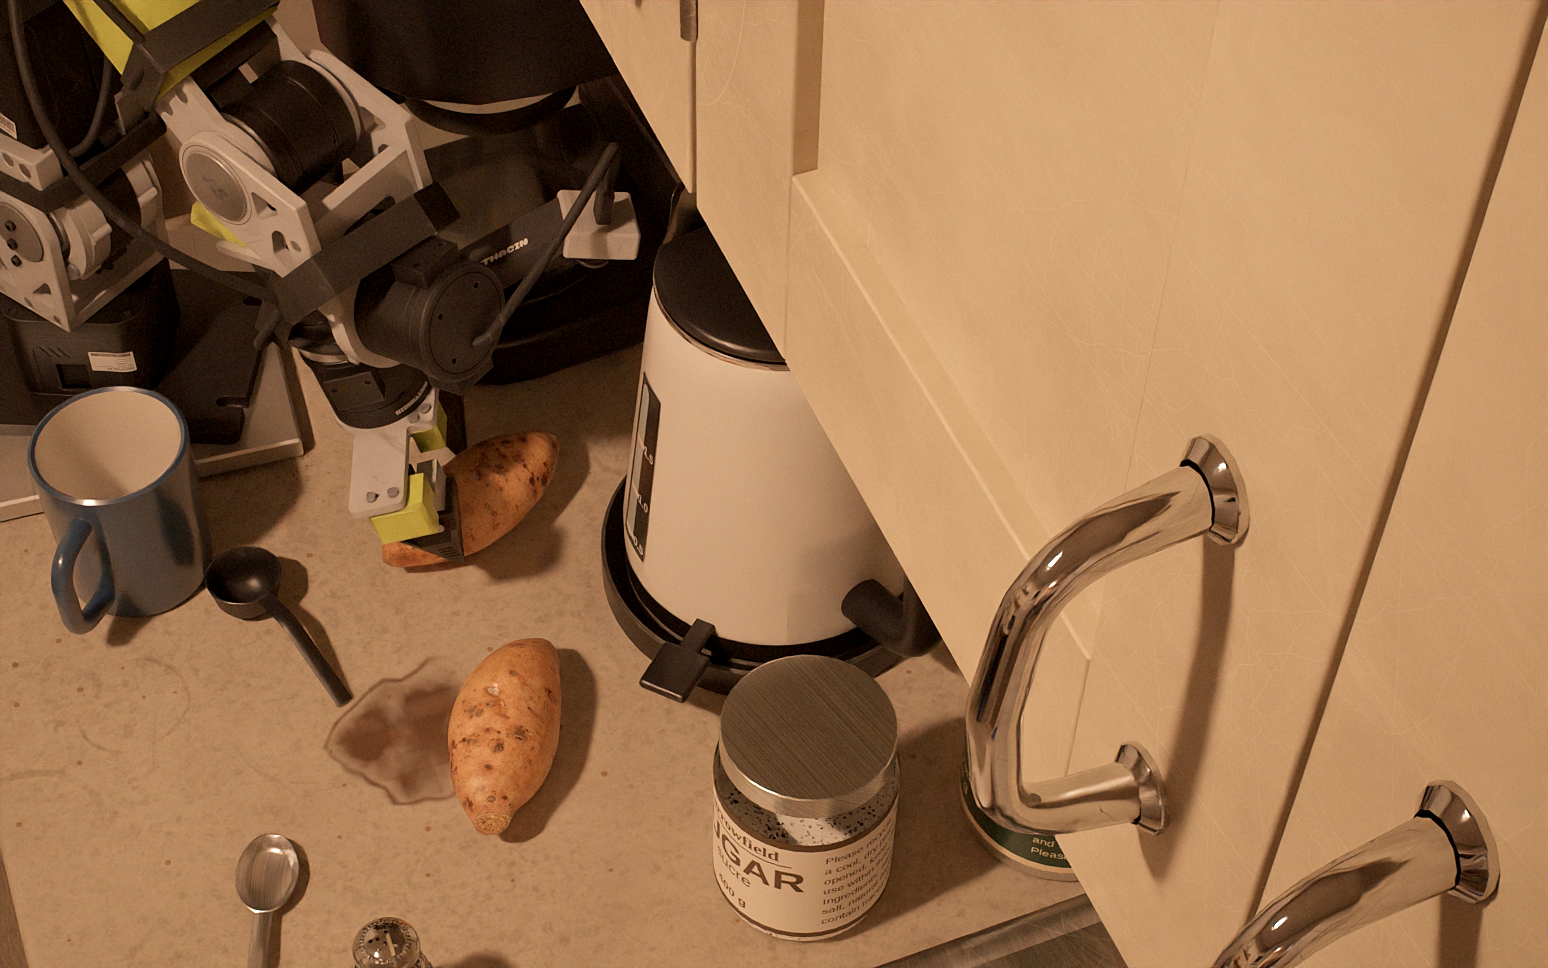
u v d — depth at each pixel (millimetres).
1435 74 330
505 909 1123
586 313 1329
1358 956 430
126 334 1271
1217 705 459
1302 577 411
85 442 1228
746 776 1028
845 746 1039
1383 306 360
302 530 1275
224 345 1333
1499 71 315
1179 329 429
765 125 627
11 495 1270
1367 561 390
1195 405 432
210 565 1227
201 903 1123
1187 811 487
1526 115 312
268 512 1284
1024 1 472
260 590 1244
